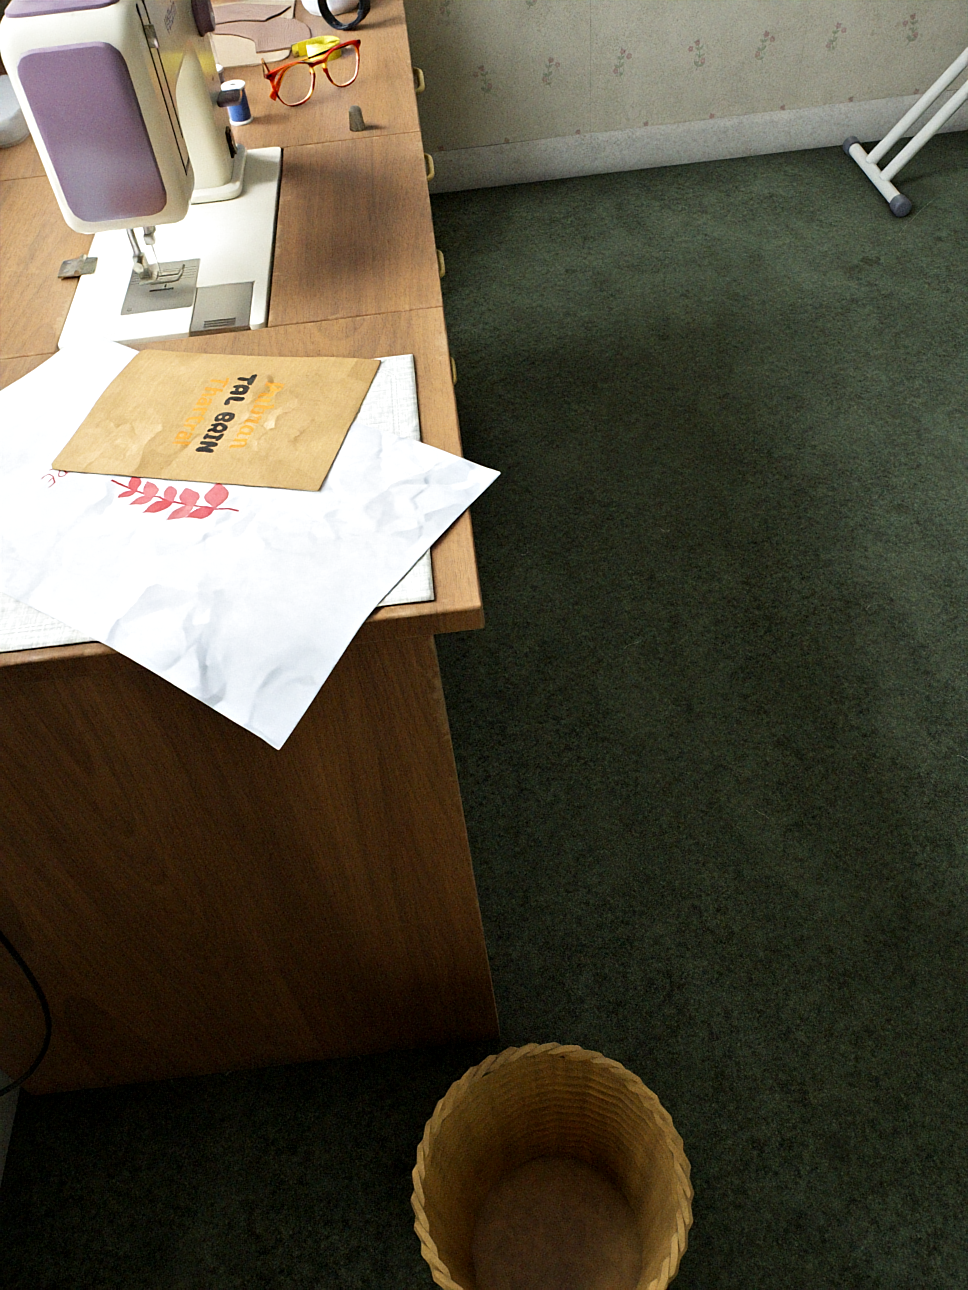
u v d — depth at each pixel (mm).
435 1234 872
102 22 735
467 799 1416
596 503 1808
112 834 803
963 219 2372
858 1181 1065
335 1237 1068
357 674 688
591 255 2394
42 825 785
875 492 1771
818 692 1492
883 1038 1159
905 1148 1082
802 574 1653
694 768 1421
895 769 1395
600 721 1488
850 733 1440
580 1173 1084
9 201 1085
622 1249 1034
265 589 652
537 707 1514
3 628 651
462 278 2370
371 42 1325
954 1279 1002
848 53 2528
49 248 1005
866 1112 1109
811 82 2570
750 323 2152
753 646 1560
